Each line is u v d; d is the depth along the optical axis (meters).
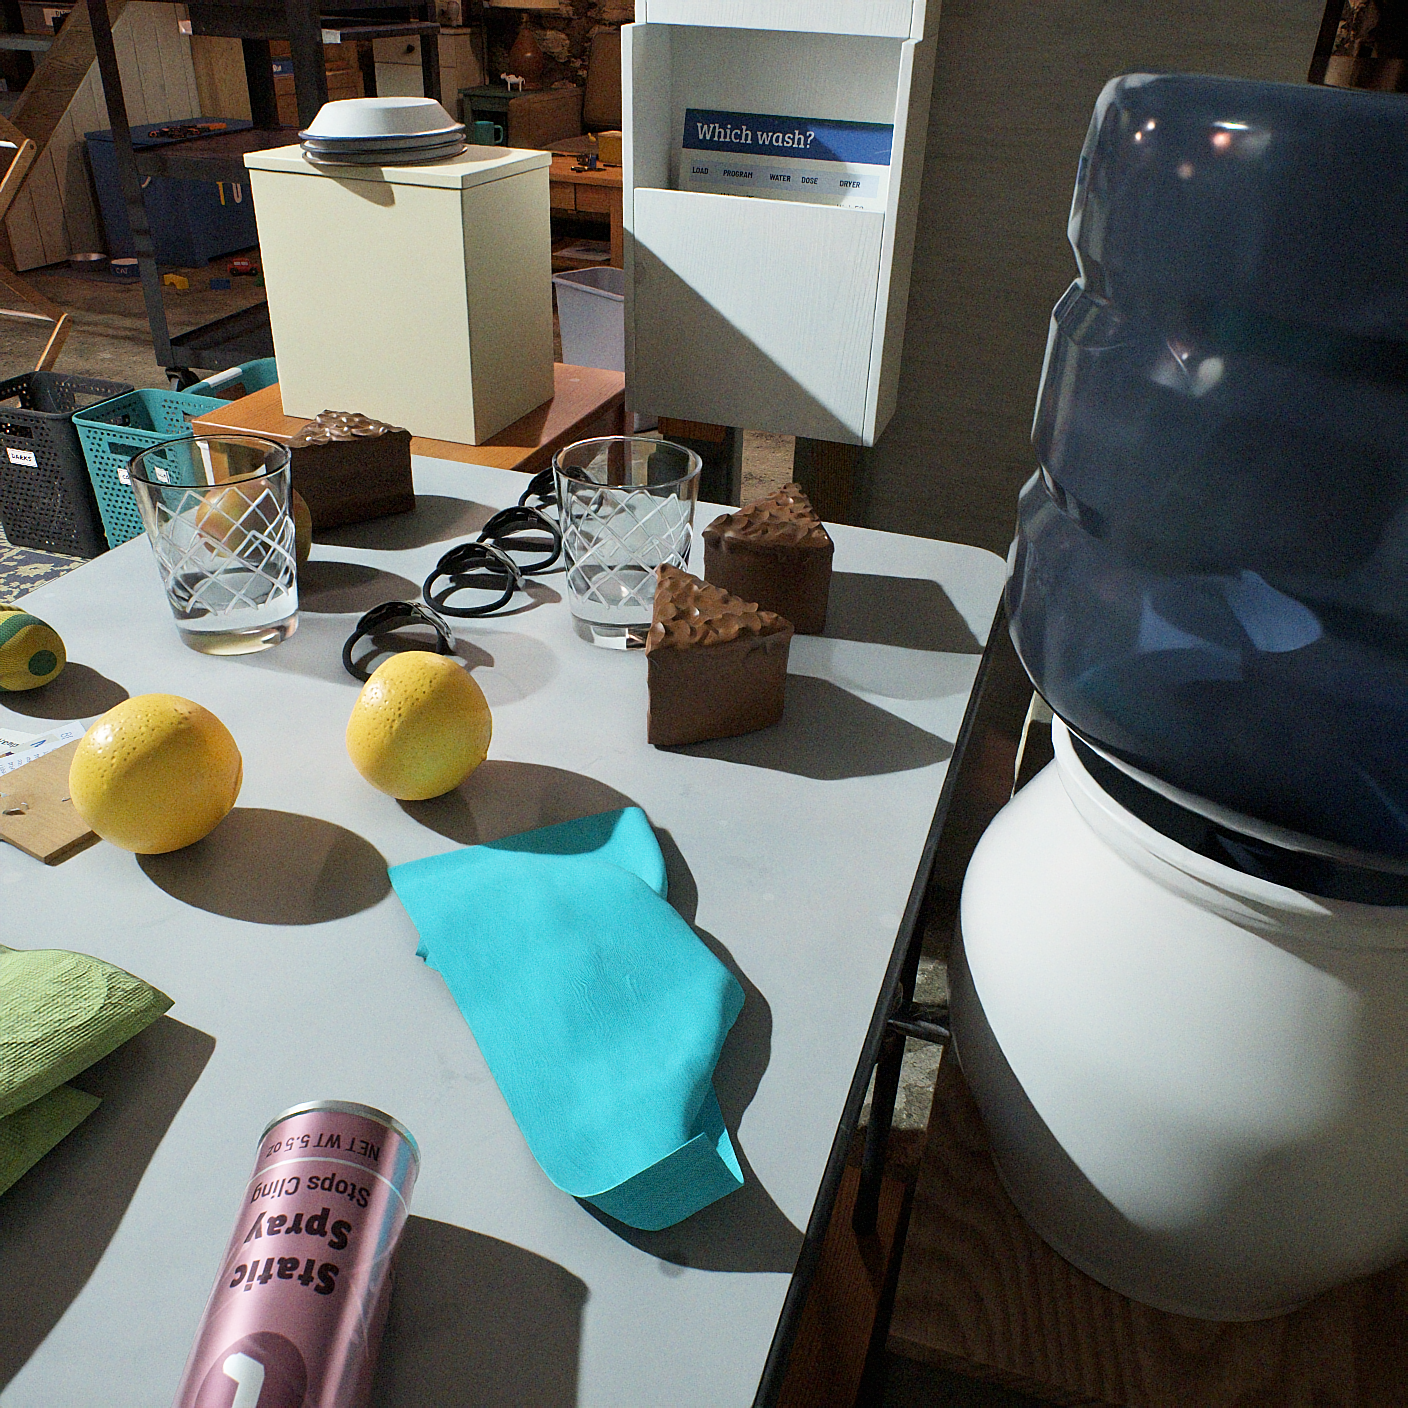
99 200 4.935
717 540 0.779
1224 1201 0.484
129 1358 0.374
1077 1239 0.570
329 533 0.905
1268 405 2.266
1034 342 1.370
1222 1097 0.468
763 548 0.770
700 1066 0.466
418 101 1.152
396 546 0.890
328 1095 0.462
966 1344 0.561
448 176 1.070
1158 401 1.358
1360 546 1.363
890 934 0.552
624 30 1.119
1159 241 1.282
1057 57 1.232
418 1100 0.462
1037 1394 0.554
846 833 0.615
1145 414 1.369
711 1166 0.410
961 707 0.726
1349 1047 0.458
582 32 5.965
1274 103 1.193
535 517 0.891
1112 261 1.305
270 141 3.342
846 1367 1.120
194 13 2.875
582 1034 0.485
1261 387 2.513
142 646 0.750
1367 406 1.433
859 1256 1.217
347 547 0.886
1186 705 0.609
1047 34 1.226
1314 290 1.992
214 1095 0.460
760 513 0.797
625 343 1.275
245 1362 0.321
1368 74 1.976
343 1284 0.348
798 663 0.764
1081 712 0.555
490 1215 0.421
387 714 0.579
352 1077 0.470
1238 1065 0.466
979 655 0.782
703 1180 0.410
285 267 1.167
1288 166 1.859
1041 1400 0.556
